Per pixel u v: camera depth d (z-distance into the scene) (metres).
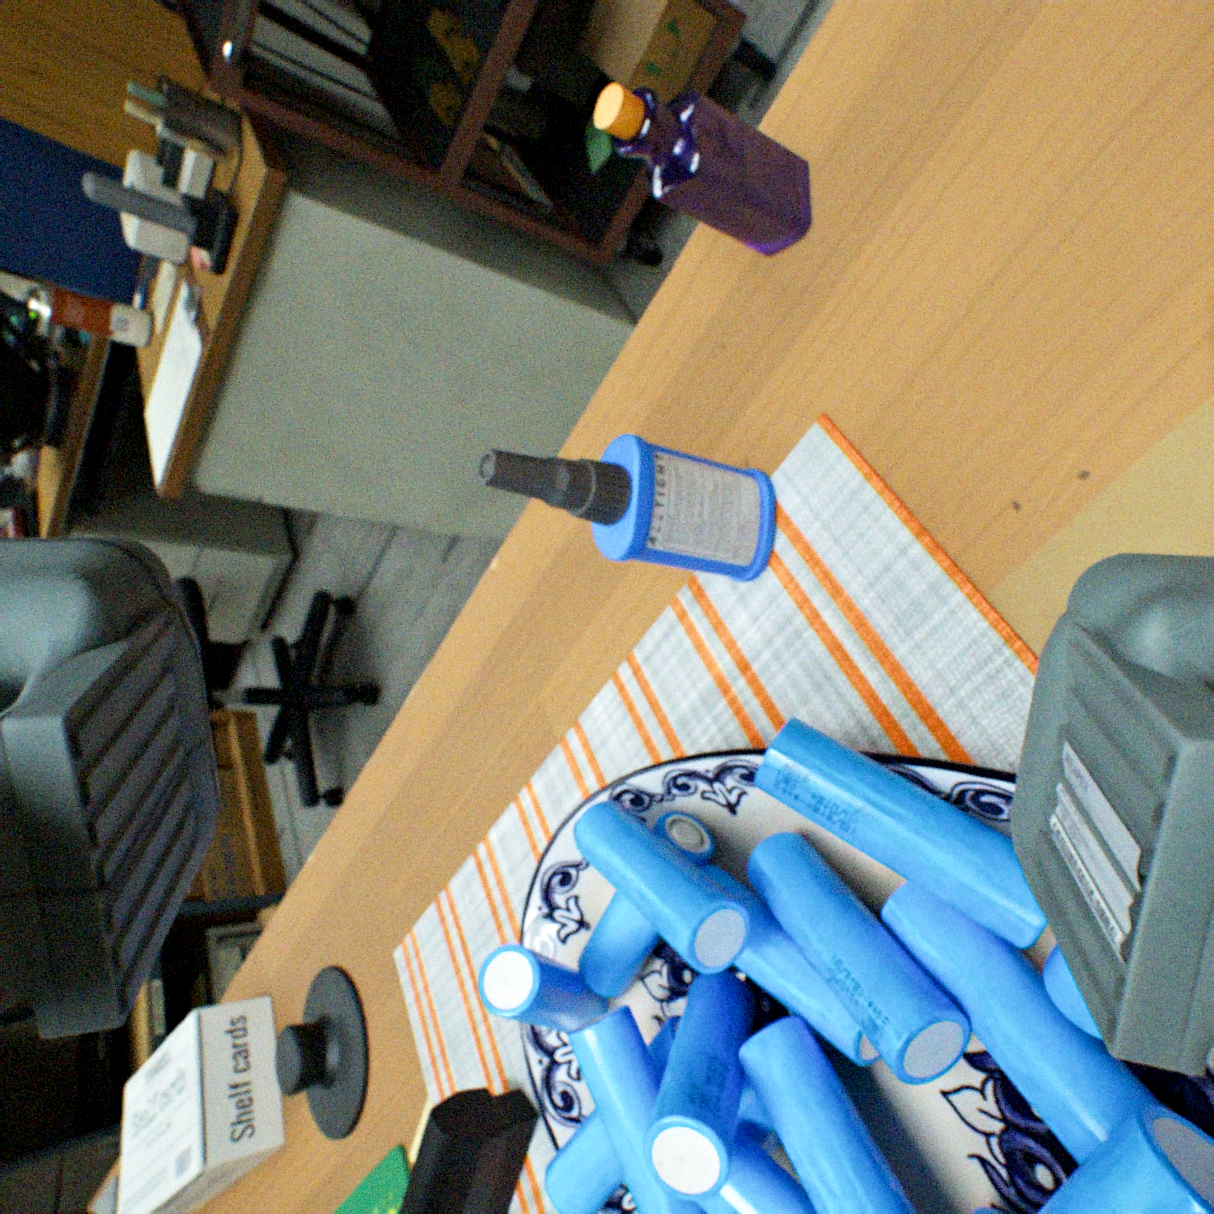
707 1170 0.217
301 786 2.527
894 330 0.279
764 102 1.540
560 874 0.344
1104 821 0.100
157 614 0.115
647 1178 0.254
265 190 1.259
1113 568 0.115
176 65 1.521
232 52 1.140
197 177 1.441
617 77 1.458
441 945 0.451
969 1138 0.228
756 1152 0.245
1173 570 0.110
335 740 2.697
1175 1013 0.095
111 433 2.487
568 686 0.393
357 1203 0.490
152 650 0.110
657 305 0.370
